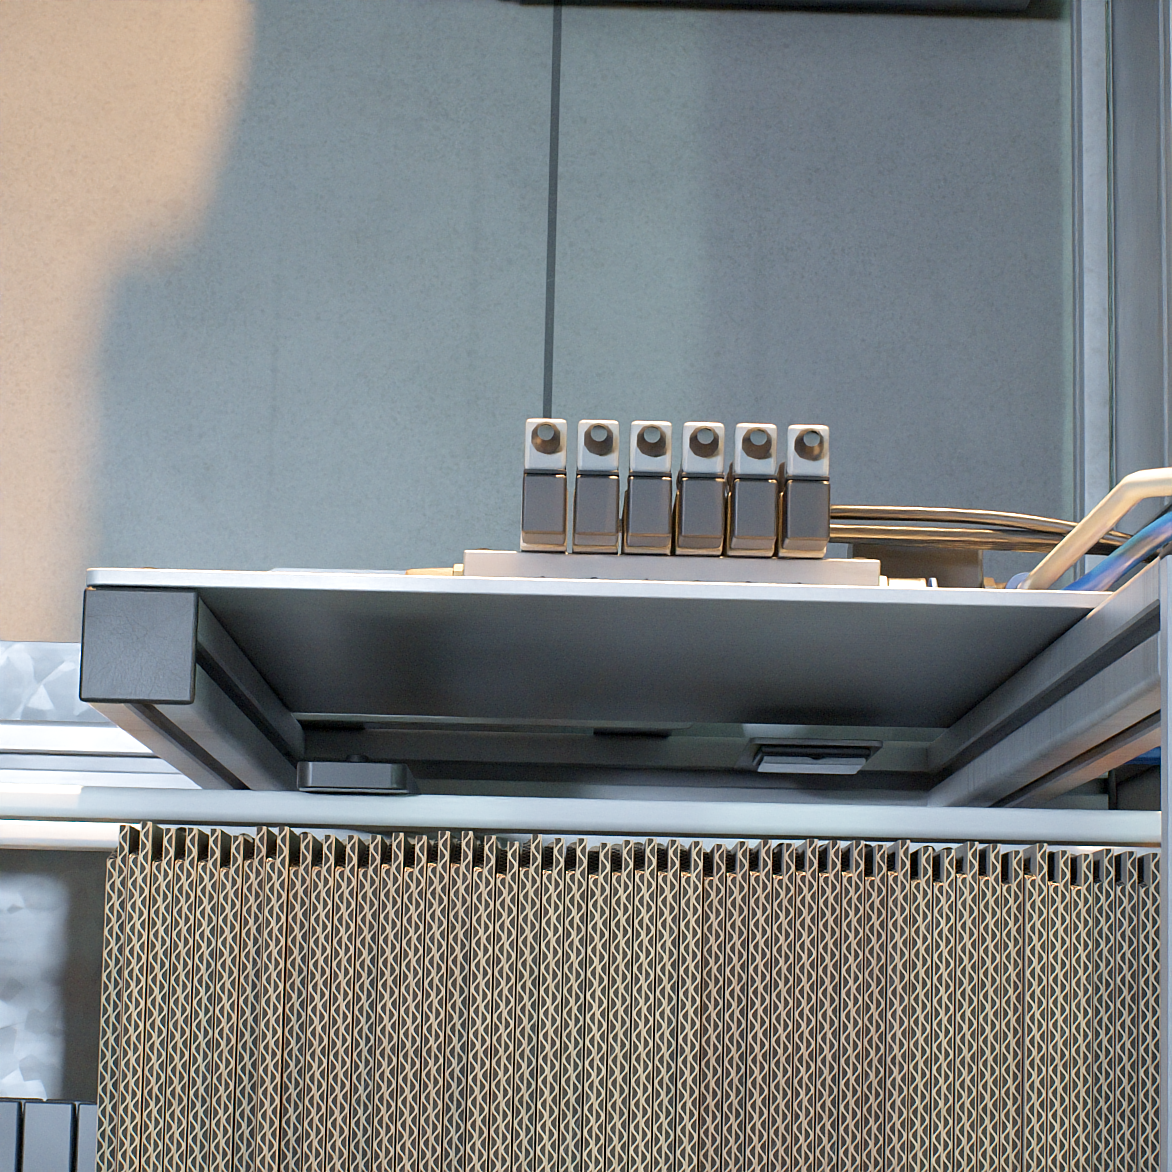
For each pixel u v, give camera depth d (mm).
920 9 2186
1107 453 2020
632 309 2151
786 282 2154
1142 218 1944
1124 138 2013
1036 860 1055
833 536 1270
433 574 1157
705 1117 1042
